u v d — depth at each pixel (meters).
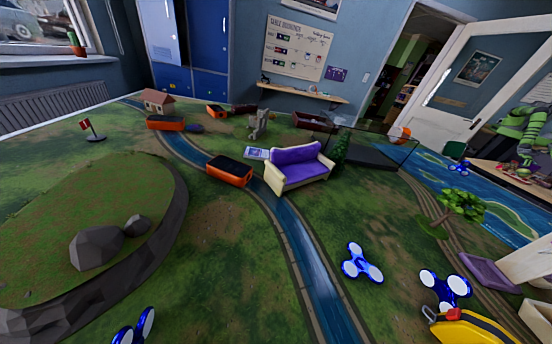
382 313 0.239
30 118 0.964
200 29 1.480
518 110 1.723
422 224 0.415
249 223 0.321
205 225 0.299
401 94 4.984
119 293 0.195
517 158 2.316
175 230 0.274
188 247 0.262
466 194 0.349
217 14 1.434
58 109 1.098
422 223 0.418
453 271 0.322
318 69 2.178
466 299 0.281
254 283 0.239
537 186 1.290
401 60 5.659
